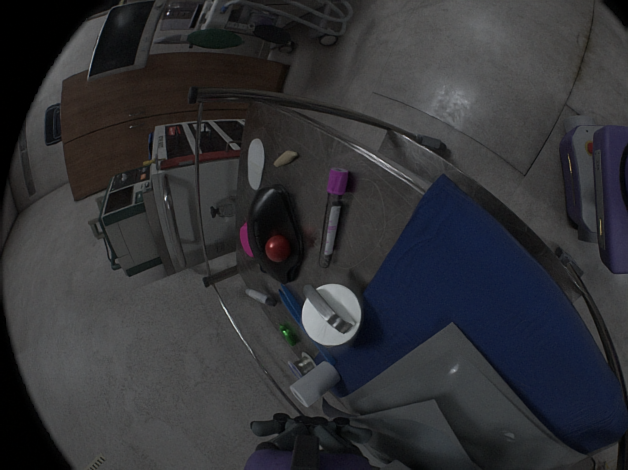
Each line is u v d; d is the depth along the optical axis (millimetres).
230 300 495
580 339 75
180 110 819
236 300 504
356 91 940
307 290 186
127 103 460
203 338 389
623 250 139
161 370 278
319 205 204
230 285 526
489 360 130
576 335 78
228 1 275
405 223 149
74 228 373
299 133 190
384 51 737
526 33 276
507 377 120
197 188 275
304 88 1156
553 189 527
